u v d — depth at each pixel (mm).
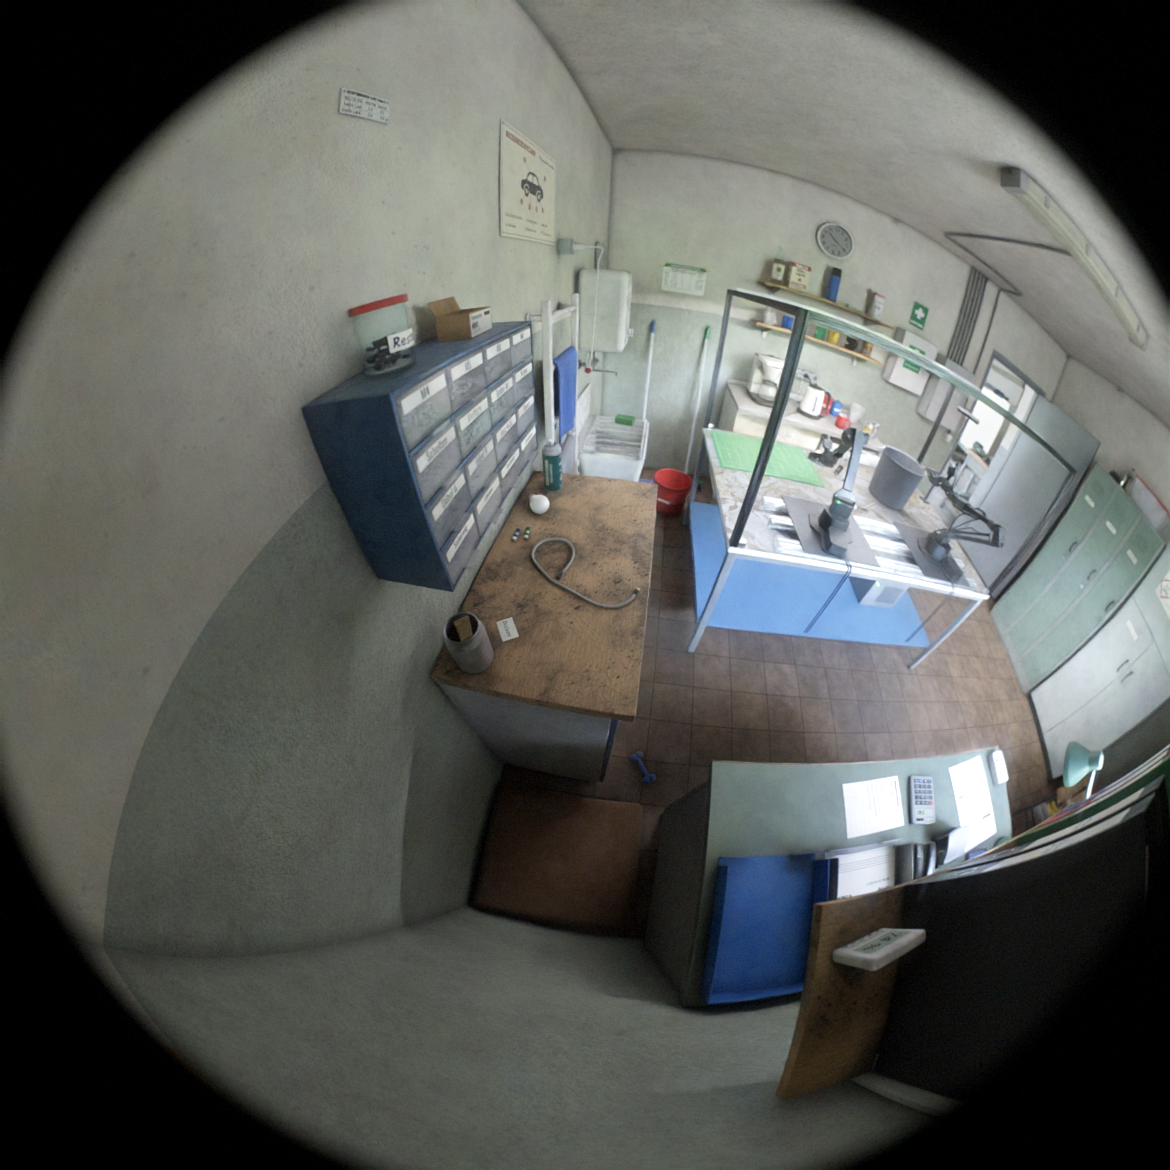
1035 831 172
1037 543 1605
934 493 3453
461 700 841
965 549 2634
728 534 1311
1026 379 1269
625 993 448
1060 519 1375
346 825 439
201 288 107
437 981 344
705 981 404
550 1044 225
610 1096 112
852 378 2044
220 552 236
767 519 1392
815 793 694
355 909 403
